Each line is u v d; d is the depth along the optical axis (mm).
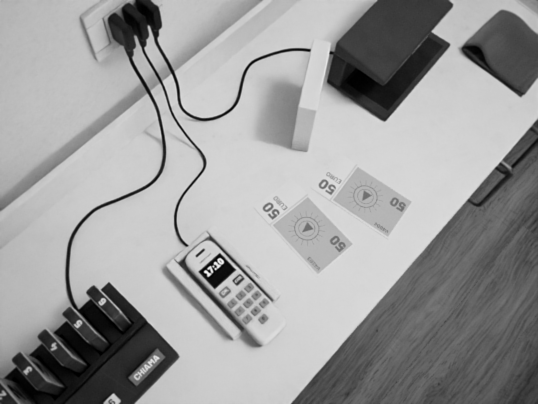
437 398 1629
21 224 811
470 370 1664
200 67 902
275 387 756
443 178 889
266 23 974
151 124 904
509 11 1010
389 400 1621
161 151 886
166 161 880
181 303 795
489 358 1679
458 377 1654
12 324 774
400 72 952
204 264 782
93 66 753
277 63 961
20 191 814
